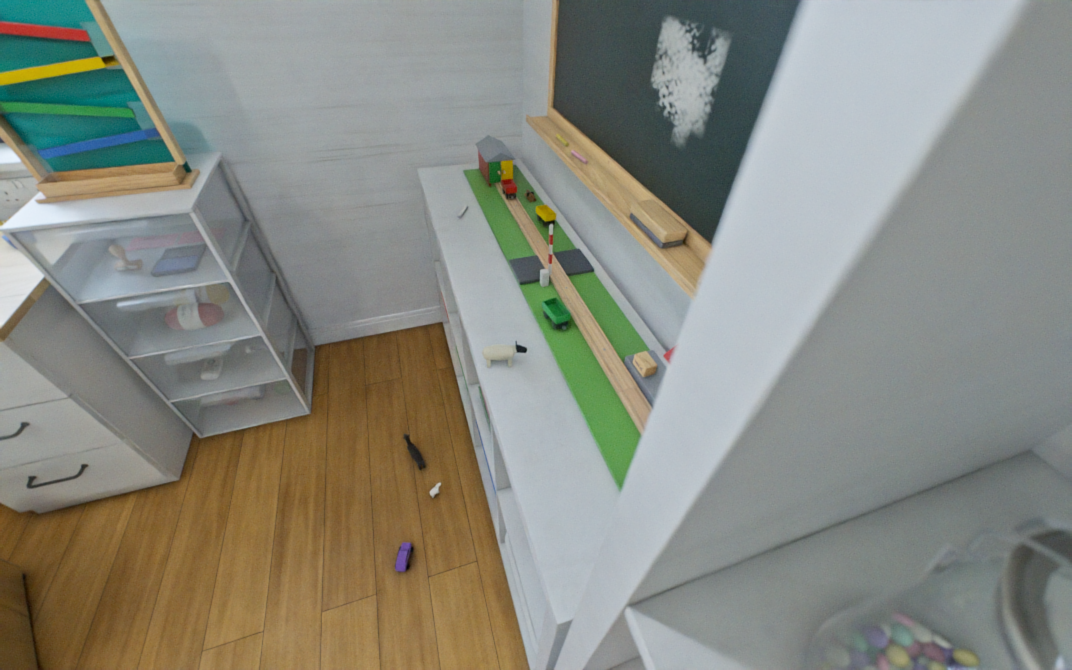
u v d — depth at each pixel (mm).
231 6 1129
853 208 83
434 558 1299
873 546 297
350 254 1708
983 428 237
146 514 1375
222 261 1171
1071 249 113
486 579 1261
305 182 1476
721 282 123
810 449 162
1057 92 70
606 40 889
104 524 1349
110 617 1171
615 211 846
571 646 473
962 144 71
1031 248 105
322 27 1214
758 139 101
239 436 1591
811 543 297
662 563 217
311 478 1477
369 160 1492
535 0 1228
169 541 1317
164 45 1140
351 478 1481
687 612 265
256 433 1602
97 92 1010
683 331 146
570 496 655
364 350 1927
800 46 87
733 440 133
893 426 177
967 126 69
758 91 560
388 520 1379
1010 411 229
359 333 1972
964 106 65
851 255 85
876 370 128
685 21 661
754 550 275
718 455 141
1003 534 181
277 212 1515
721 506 178
